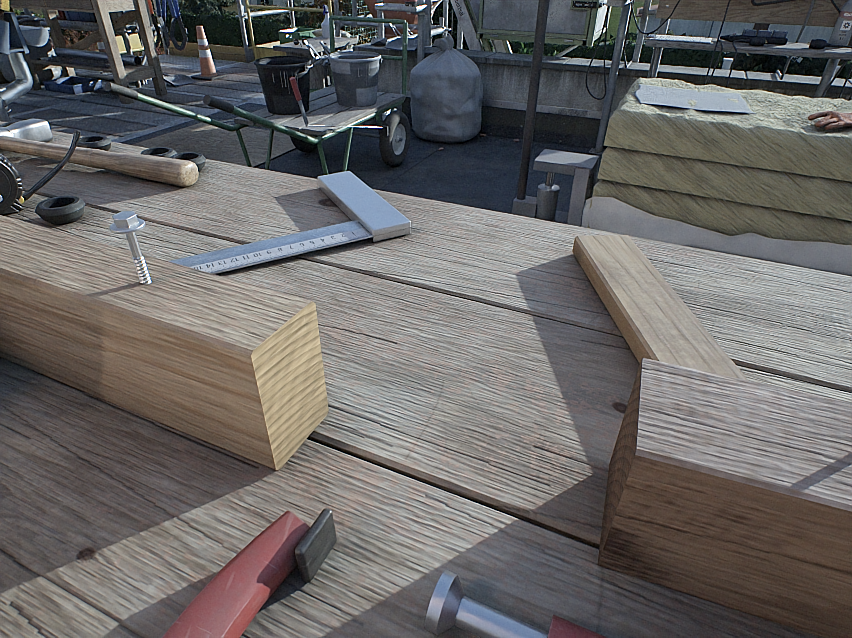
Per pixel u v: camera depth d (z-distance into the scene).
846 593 0.200
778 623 0.222
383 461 0.292
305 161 3.330
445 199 2.842
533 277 0.456
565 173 1.873
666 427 0.209
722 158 1.383
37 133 0.741
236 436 0.281
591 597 0.230
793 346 0.379
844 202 1.321
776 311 0.416
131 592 0.230
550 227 0.539
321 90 3.338
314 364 0.291
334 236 0.500
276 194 0.605
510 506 0.268
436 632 0.207
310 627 0.219
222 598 0.209
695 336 0.357
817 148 1.289
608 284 0.412
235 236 0.516
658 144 1.425
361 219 0.519
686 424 0.211
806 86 2.969
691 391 0.227
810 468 0.193
